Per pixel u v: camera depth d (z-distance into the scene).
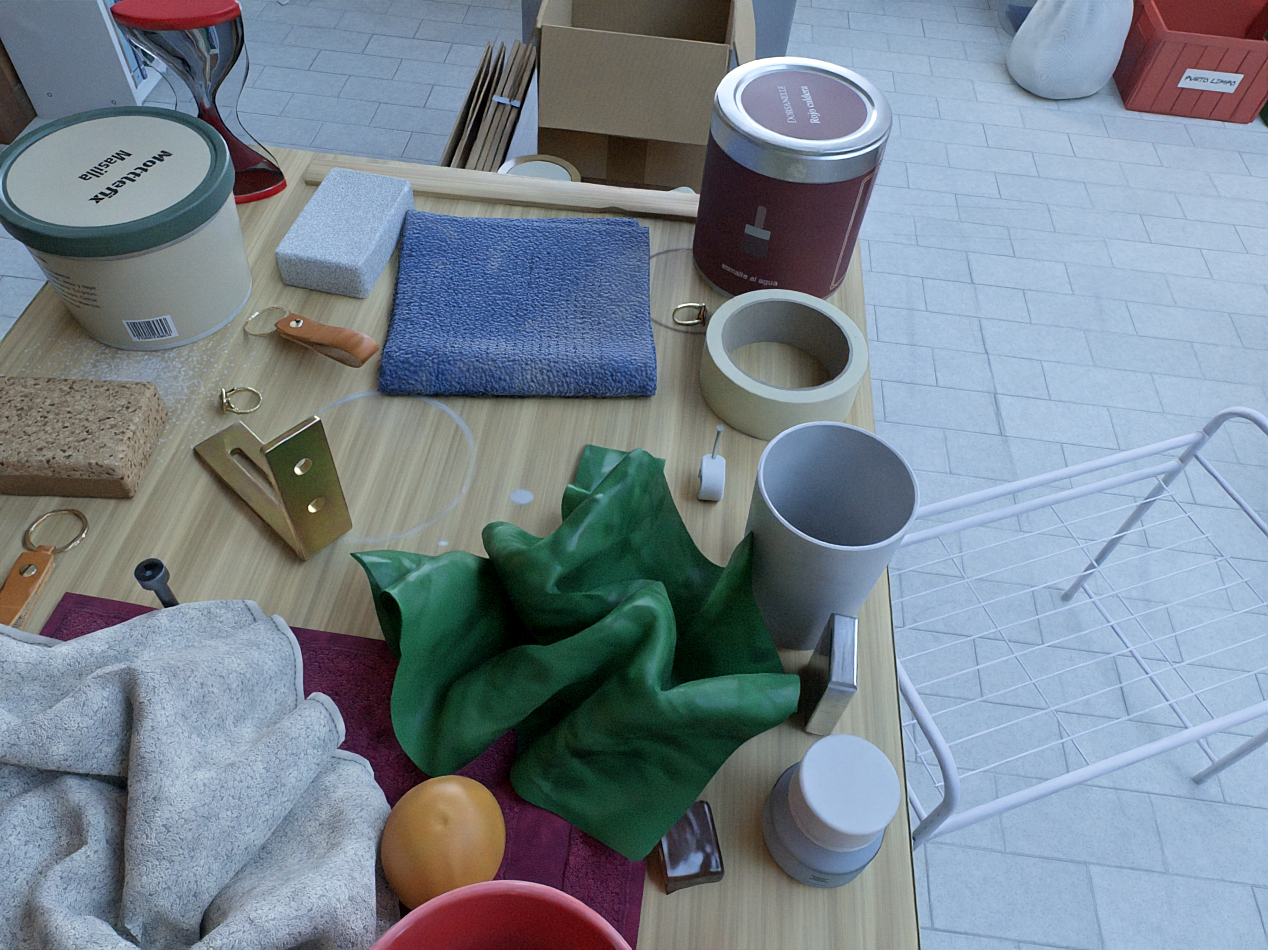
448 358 0.556
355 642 0.453
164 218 0.504
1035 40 2.217
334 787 0.393
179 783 0.358
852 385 0.538
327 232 0.610
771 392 0.531
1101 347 1.738
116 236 0.495
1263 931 1.110
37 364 0.560
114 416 0.501
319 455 0.437
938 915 1.099
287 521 0.454
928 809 1.177
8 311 1.632
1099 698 1.287
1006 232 1.944
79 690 0.368
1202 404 1.659
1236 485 1.544
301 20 2.324
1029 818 1.177
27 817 0.365
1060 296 1.824
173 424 0.537
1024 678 1.300
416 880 0.346
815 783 0.363
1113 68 2.239
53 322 0.583
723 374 0.539
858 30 2.460
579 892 0.388
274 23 2.307
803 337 0.599
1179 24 2.328
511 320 0.593
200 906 0.356
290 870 0.359
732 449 0.550
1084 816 1.183
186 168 0.535
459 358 0.556
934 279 1.834
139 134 0.553
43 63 1.895
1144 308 1.815
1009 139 2.169
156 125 0.559
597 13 1.249
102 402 0.507
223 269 0.563
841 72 0.591
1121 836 1.170
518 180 0.696
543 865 0.394
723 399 0.552
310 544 0.472
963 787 1.197
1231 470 1.564
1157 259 1.915
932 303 1.789
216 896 0.365
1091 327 1.771
